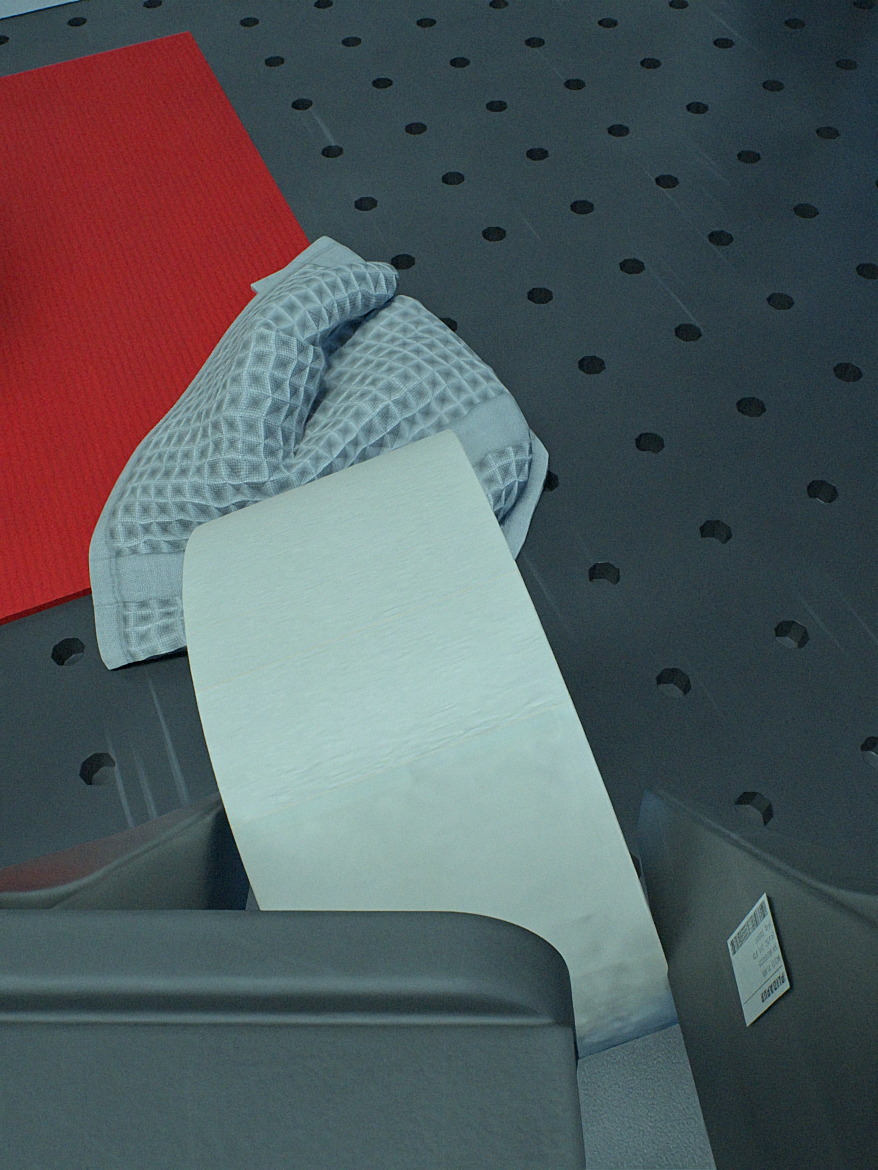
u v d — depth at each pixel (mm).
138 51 600
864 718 343
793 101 552
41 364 451
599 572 390
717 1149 119
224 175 526
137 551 385
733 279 472
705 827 119
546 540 391
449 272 482
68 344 458
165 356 451
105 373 446
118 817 334
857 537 386
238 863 144
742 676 354
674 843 133
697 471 407
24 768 345
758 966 102
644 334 453
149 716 354
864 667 354
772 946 97
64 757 347
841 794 328
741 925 106
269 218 505
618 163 526
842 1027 83
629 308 463
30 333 463
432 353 400
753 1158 107
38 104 572
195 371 445
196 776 341
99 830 331
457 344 411
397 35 607
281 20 622
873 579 375
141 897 104
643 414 426
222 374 392
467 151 537
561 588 378
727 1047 114
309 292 389
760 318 456
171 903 114
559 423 425
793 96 555
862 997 79
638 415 426
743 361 441
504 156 533
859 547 383
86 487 409
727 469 407
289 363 371
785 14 603
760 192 508
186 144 544
